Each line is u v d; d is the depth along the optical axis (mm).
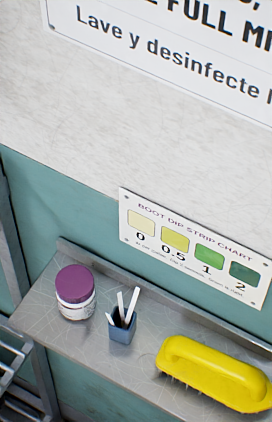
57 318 1151
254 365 1118
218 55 696
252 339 1105
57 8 760
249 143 781
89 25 755
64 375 1782
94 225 1103
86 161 975
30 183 1103
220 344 1133
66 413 2040
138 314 1155
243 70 694
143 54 748
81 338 1136
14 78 910
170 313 1156
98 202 1043
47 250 1262
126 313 1114
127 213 1013
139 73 783
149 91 798
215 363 1032
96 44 772
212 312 1128
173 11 682
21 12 805
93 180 1003
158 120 829
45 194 1106
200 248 986
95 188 1017
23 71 889
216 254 977
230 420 1080
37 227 1211
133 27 725
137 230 1035
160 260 1083
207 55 703
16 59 877
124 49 756
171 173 897
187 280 1089
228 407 1089
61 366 1738
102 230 1103
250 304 1035
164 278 1121
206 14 664
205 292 1089
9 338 1776
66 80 859
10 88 932
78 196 1059
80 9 743
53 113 926
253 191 841
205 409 1087
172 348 1048
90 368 1116
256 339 1105
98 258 1165
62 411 2045
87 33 766
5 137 1034
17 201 1173
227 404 1058
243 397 1059
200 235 961
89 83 841
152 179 928
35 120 960
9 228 1212
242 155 802
